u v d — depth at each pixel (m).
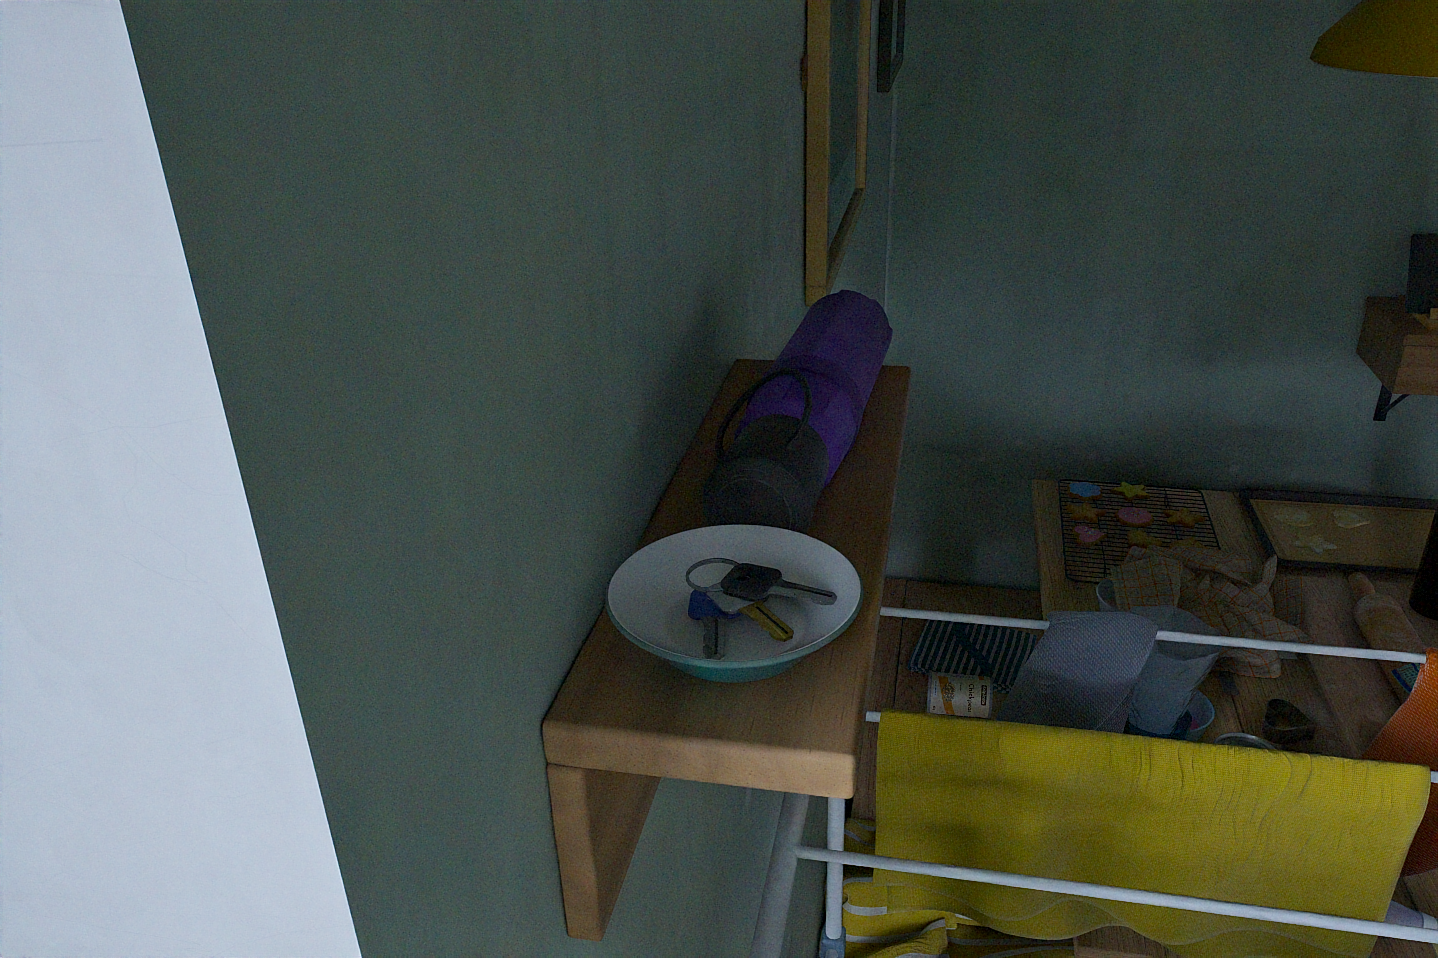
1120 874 0.766
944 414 2.220
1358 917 0.734
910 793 0.767
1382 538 1.894
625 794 0.425
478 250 0.297
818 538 0.466
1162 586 1.662
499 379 0.316
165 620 0.222
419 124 0.260
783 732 0.357
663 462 0.510
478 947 0.329
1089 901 0.792
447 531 0.289
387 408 0.254
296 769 0.234
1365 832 0.705
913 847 0.792
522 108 0.320
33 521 0.217
